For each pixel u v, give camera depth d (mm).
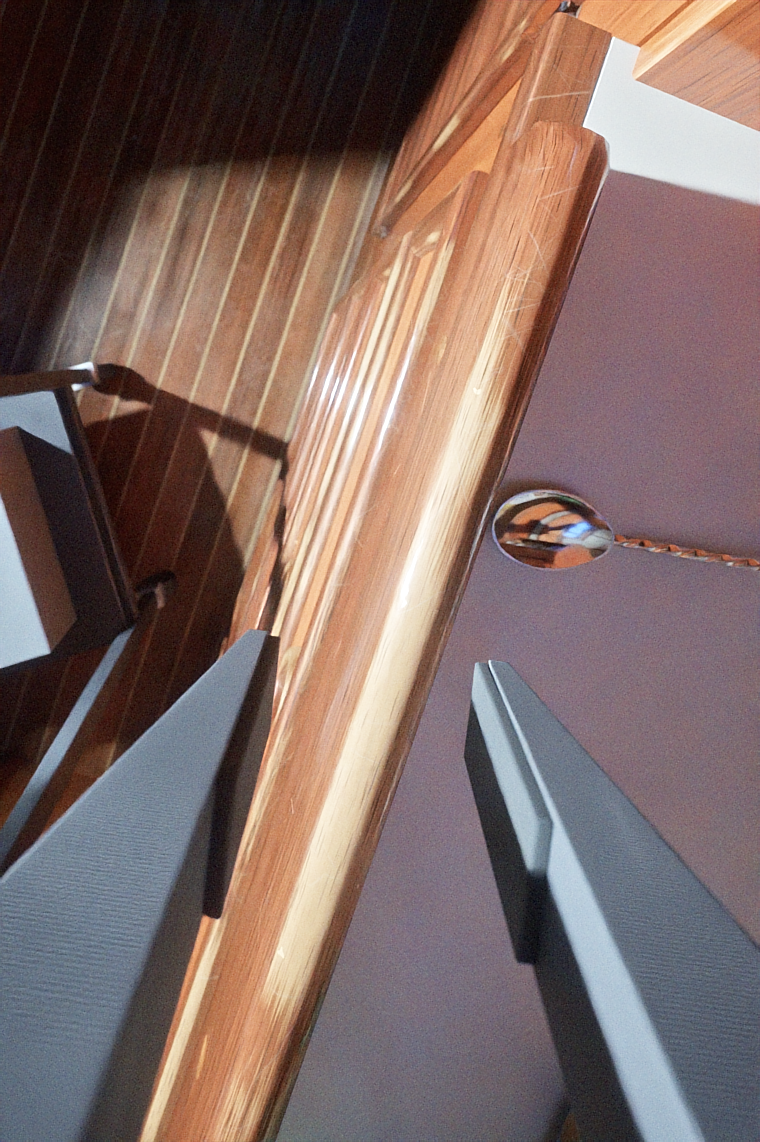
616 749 209
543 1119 216
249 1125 162
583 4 306
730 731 213
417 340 250
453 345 183
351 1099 208
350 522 255
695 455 205
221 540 1095
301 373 1089
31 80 1015
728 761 214
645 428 203
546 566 197
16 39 1009
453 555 158
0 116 1014
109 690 733
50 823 979
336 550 263
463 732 204
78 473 849
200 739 64
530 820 60
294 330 1083
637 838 57
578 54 193
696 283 201
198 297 1064
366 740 160
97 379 973
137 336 1058
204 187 1053
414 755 202
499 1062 213
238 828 66
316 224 1075
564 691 206
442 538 158
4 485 760
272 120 1056
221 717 69
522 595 202
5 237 1027
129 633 851
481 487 157
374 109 1072
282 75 1053
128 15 1023
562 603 204
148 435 1071
